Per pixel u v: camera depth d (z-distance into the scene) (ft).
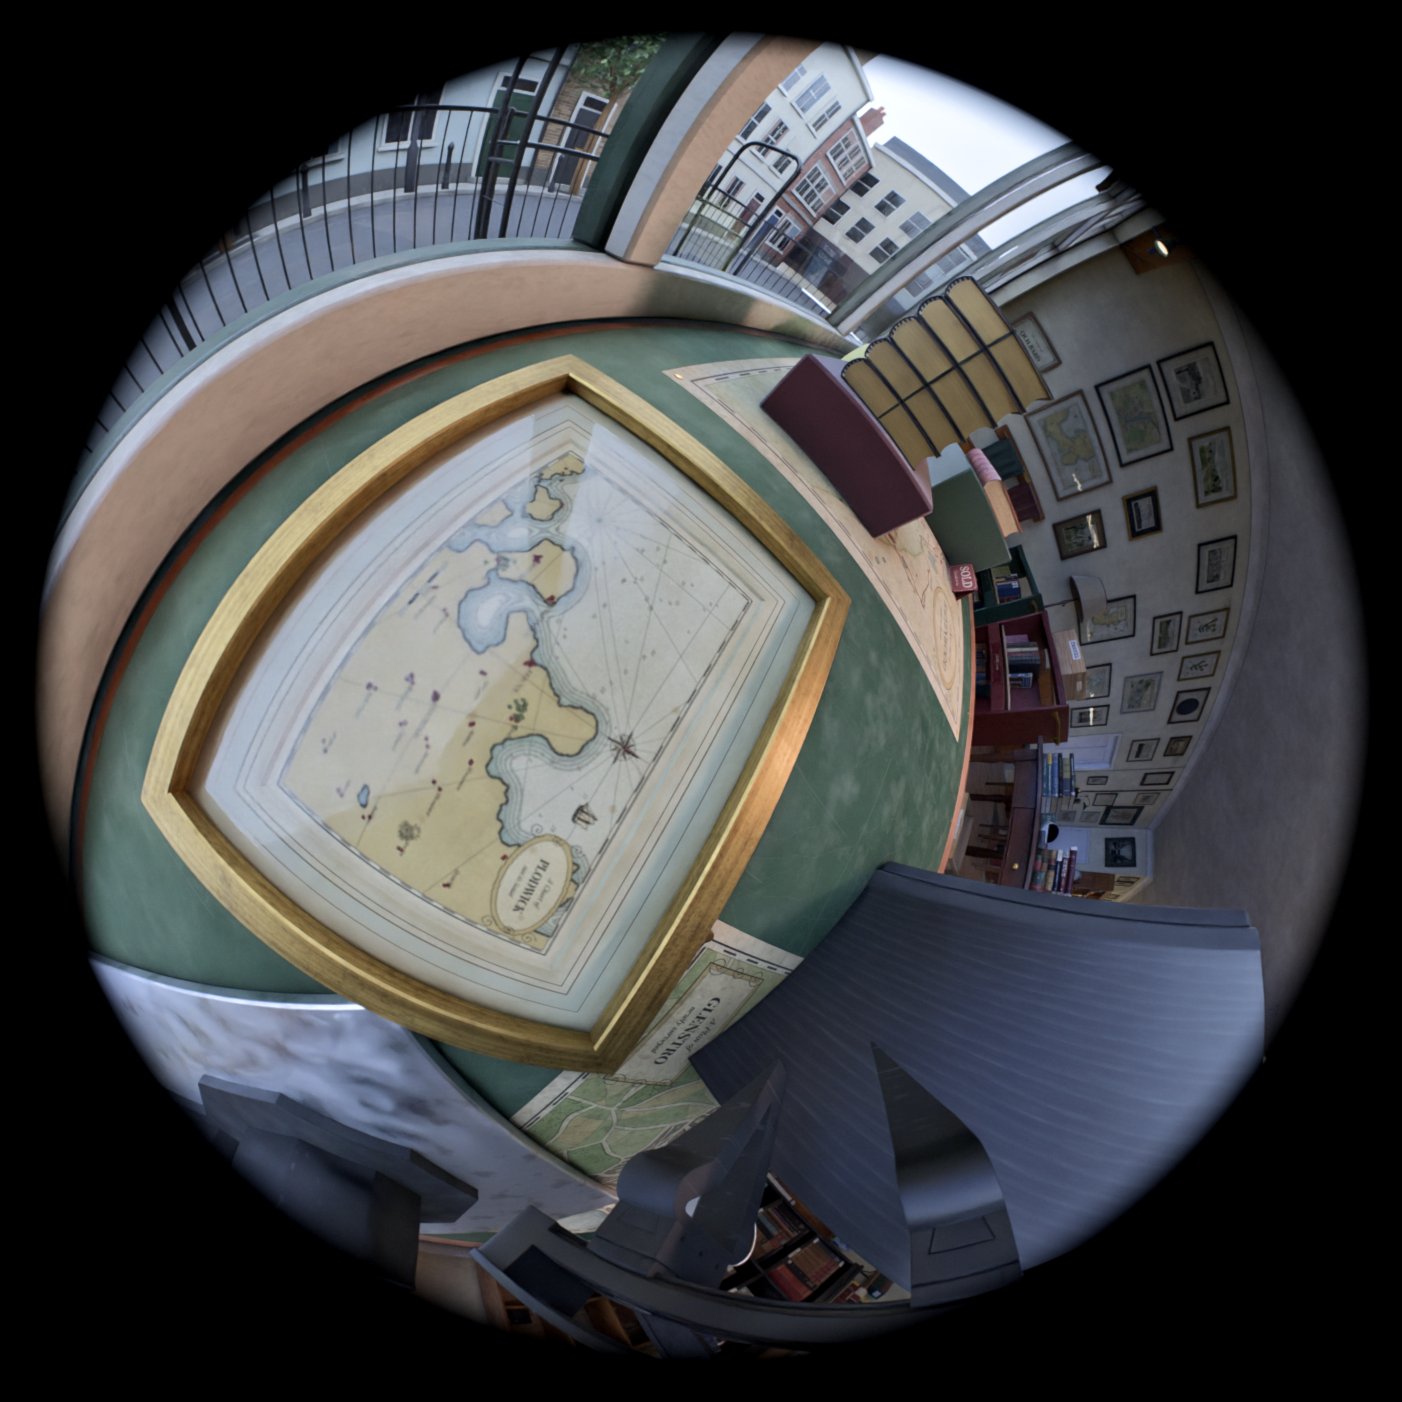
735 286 0.587
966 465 1.103
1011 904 0.379
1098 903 0.222
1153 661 3.693
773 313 0.840
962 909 0.454
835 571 0.756
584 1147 0.202
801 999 0.451
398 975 0.179
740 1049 0.374
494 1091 0.190
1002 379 0.305
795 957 0.549
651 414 0.439
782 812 0.563
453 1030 0.175
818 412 0.658
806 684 0.537
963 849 3.830
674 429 0.462
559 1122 0.212
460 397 0.258
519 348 0.356
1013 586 5.512
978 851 5.259
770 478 0.681
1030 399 0.293
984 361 0.302
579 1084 0.267
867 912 0.607
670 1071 0.355
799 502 0.727
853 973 0.461
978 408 0.415
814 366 0.535
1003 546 1.260
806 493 0.754
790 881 0.559
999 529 1.205
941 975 0.346
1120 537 3.038
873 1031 0.312
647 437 0.457
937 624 1.205
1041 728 3.650
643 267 0.340
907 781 0.857
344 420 0.183
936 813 1.007
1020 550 5.385
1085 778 8.701
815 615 0.613
